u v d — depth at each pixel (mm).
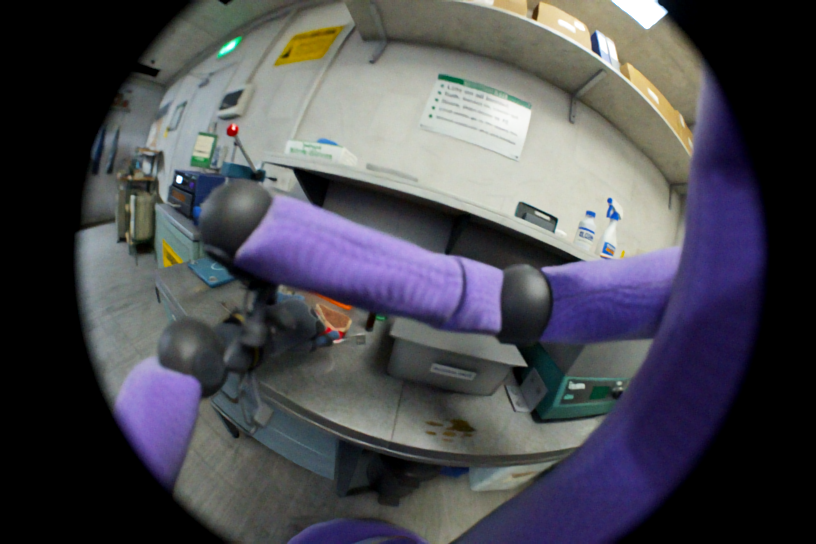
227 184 93
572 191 665
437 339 283
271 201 124
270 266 109
